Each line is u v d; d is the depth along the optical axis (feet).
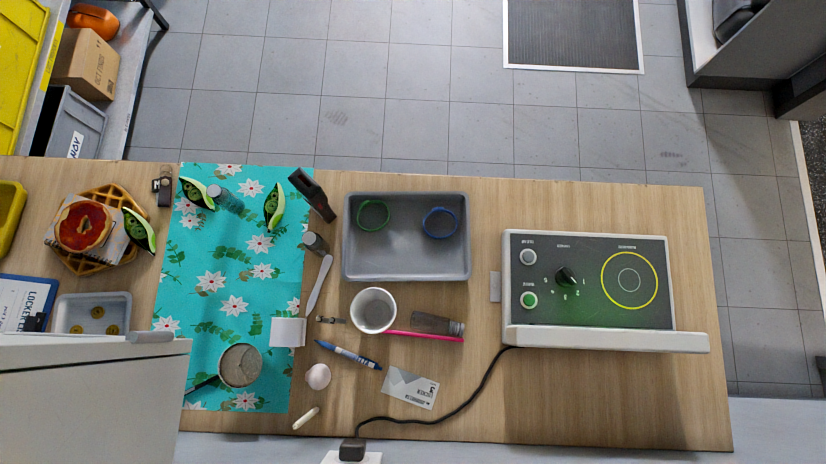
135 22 5.991
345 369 2.534
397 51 6.495
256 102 6.247
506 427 2.478
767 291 5.753
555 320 2.487
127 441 1.259
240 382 2.339
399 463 2.022
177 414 1.522
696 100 6.407
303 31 6.542
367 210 2.751
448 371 2.543
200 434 2.400
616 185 2.841
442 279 2.572
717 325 2.640
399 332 2.566
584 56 6.536
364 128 6.186
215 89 6.282
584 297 2.522
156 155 6.022
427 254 2.692
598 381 2.548
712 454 2.423
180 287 2.622
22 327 2.537
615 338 2.207
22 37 4.244
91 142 5.382
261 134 6.130
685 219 2.796
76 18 5.650
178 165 2.809
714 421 2.509
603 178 6.084
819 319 5.680
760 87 6.367
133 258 2.632
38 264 2.639
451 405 2.499
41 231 2.688
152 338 1.333
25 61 4.283
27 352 0.920
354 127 6.187
